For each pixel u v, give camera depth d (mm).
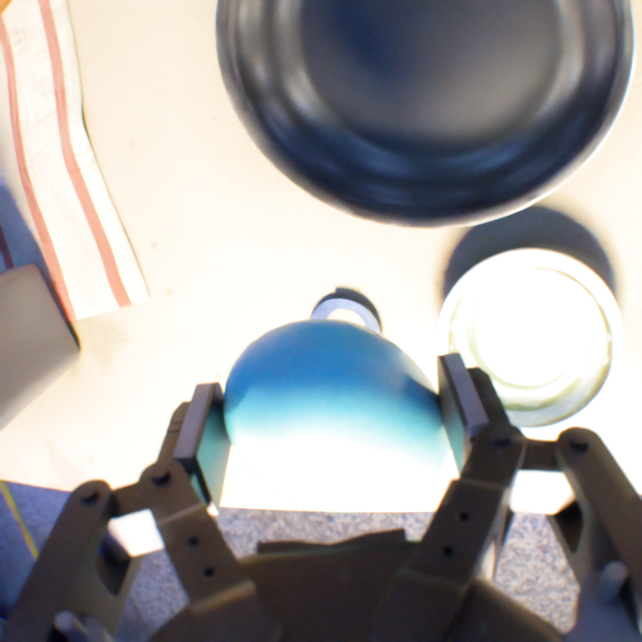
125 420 405
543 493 119
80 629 91
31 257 399
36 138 367
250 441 150
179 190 333
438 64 252
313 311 320
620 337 236
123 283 365
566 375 265
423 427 155
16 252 405
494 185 244
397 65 260
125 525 124
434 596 80
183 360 366
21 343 348
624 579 80
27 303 362
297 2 267
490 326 275
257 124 263
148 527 127
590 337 255
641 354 255
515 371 276
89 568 108
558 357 265
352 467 145
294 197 306
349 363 149
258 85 270
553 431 262
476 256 277
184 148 323
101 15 320
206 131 315
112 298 373
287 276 321
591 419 275
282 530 1351
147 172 338
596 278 234
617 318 235
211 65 302
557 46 228
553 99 234
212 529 104
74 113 345
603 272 254
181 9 299
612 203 243
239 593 87
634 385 261
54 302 388
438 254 284
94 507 120
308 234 309
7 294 346
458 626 82
